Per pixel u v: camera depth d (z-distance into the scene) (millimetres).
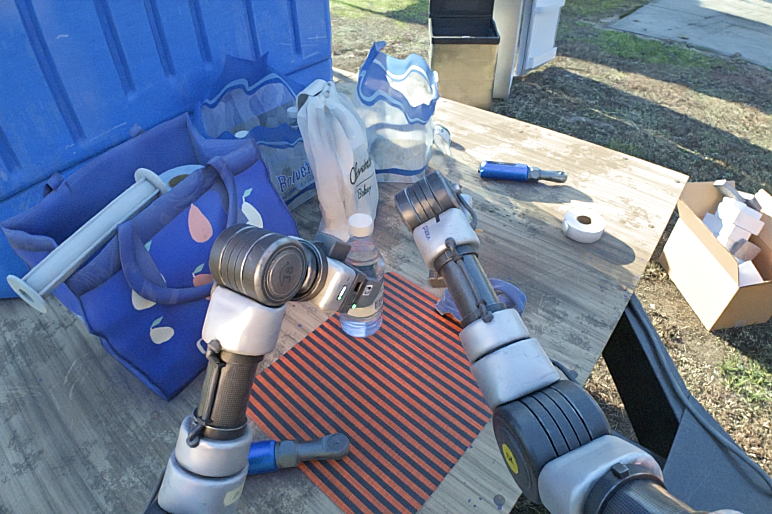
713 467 633
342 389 677
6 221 536
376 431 625
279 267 397
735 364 1323
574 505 311
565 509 318
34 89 676
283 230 753
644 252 900
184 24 836
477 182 1108
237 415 418
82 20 688
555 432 377
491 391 436
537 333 752
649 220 980
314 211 1029
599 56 3540
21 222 549
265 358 724
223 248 404
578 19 4515
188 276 602
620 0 5317
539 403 406
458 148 1241
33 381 685
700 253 1460
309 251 462
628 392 871
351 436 620
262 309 400
